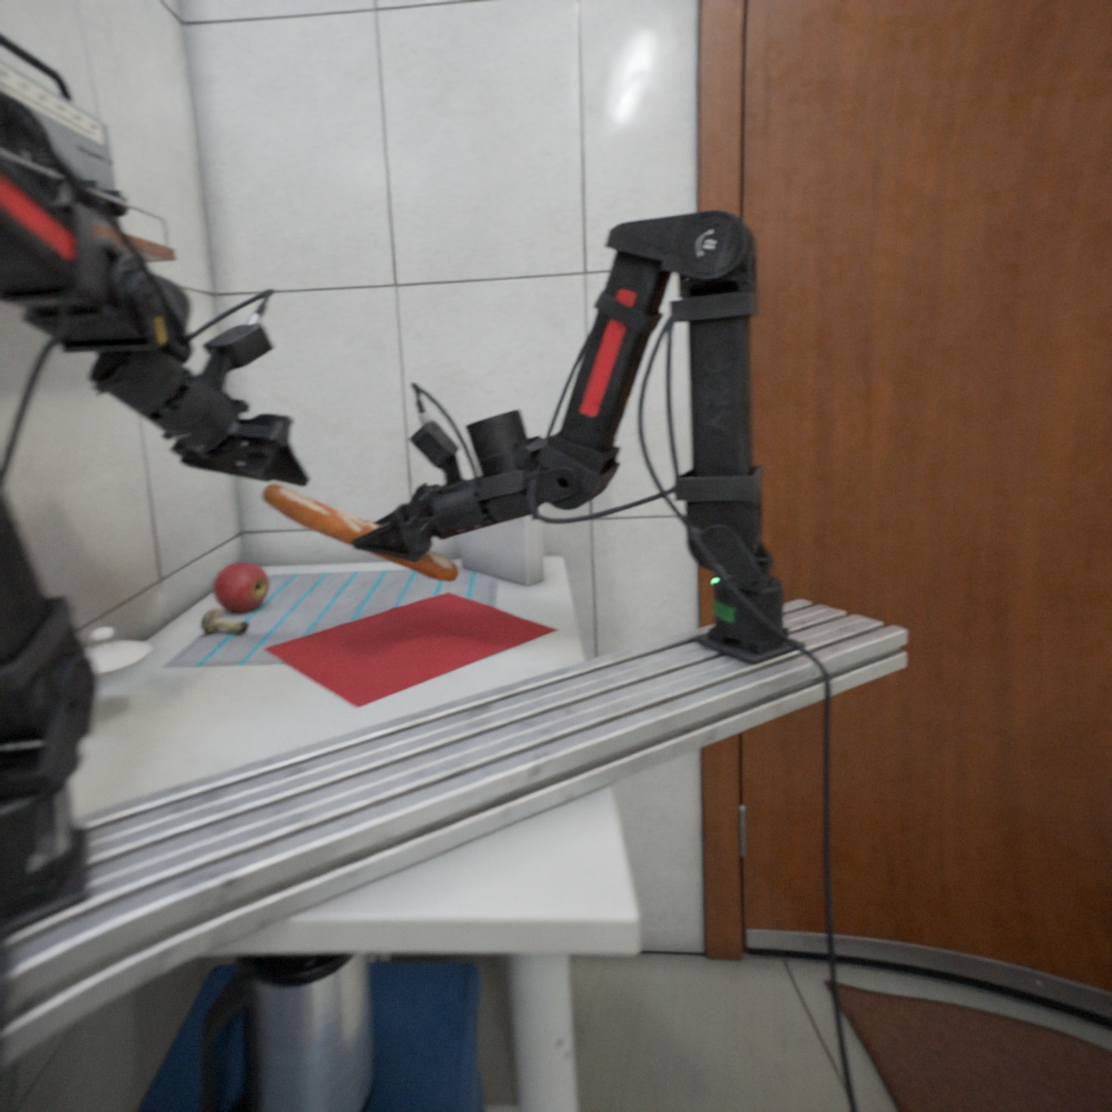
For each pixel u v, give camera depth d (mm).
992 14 1079
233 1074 687
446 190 1158
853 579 1211
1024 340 1138
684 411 1186
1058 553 1183
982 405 1156
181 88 1125
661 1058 1160
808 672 661
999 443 1163
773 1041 1189
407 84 1138
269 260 1194
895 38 1087
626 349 687
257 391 1229
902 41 1088
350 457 1236
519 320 1182
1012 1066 1203
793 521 1203
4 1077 737
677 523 1216
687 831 1299
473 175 1152
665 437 1194
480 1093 774
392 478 1237
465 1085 660
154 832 467
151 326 559
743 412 654
